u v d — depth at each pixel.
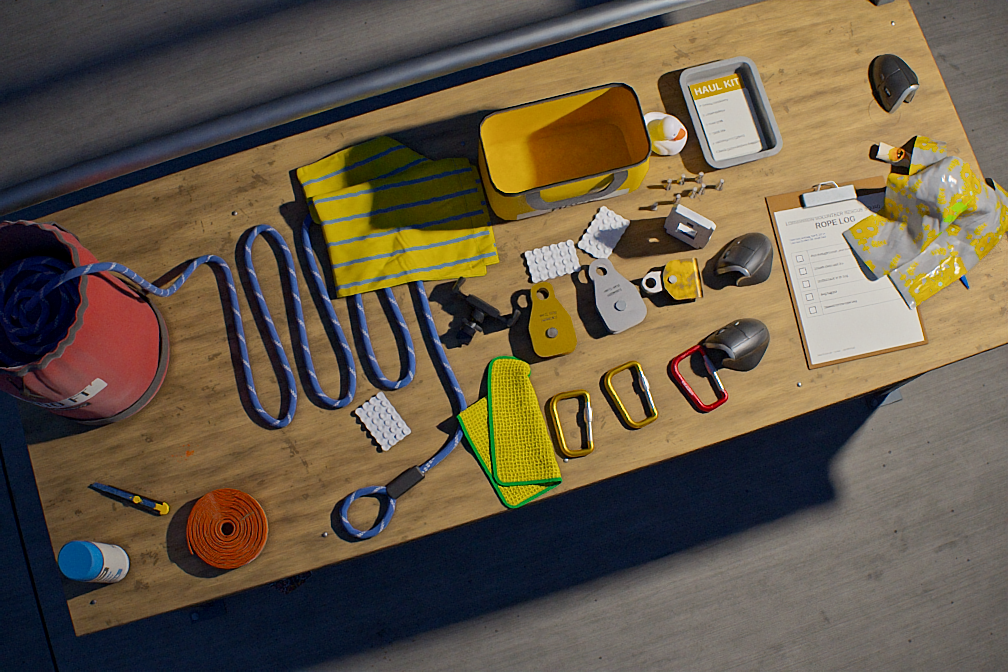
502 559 2.989
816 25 2.350
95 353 1.851
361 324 2.217
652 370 2.212
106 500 2.163
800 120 2.309
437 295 2.240
